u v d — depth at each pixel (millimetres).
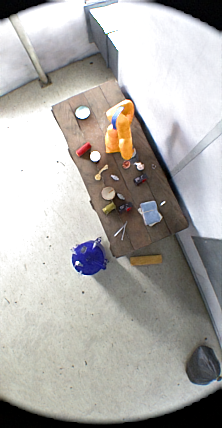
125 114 1074
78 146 1549
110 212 1445
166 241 2065
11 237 2198
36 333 2071
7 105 2374
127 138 1118
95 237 2126
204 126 853
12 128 2333
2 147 2318
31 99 2354
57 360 2023
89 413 1922
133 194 1479
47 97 2339
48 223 2181
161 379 1915
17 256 2172
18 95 2376
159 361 1941
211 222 1180
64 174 2222
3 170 2286
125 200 1479
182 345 1941
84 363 1999
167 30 736
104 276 2079
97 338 2018
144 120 1542
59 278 2113
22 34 1540
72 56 2260
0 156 2308
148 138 1637
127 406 1903
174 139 1199
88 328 2036
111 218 1474
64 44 2045
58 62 2269
